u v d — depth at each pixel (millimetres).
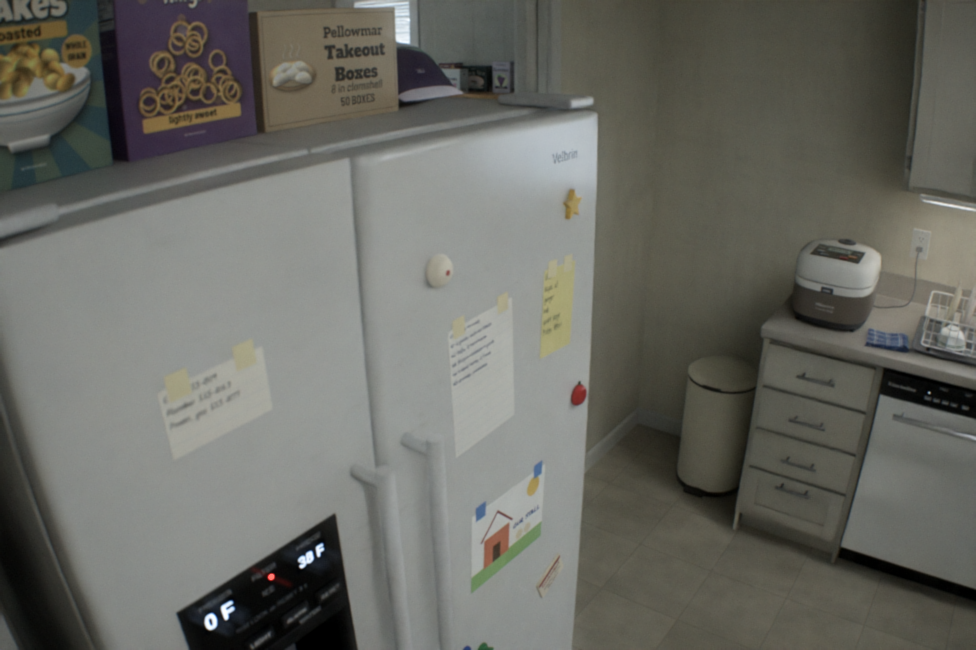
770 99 2757
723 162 2972
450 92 1205
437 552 927
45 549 634
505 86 3397
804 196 2800
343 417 811
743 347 3180
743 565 2624
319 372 767
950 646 2110
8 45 628
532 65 2356
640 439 3508
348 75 1010
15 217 485
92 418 562
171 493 642
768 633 2285
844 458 2405
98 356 556
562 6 2345
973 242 2421
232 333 665
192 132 834
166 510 640
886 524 2348
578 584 2585
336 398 796
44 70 668
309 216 709
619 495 3091
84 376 549
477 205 922
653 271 3347
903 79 2403
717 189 3028
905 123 2453
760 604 2420
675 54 2941
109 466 583
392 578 858
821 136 2677
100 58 718
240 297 664
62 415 538
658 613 2423
